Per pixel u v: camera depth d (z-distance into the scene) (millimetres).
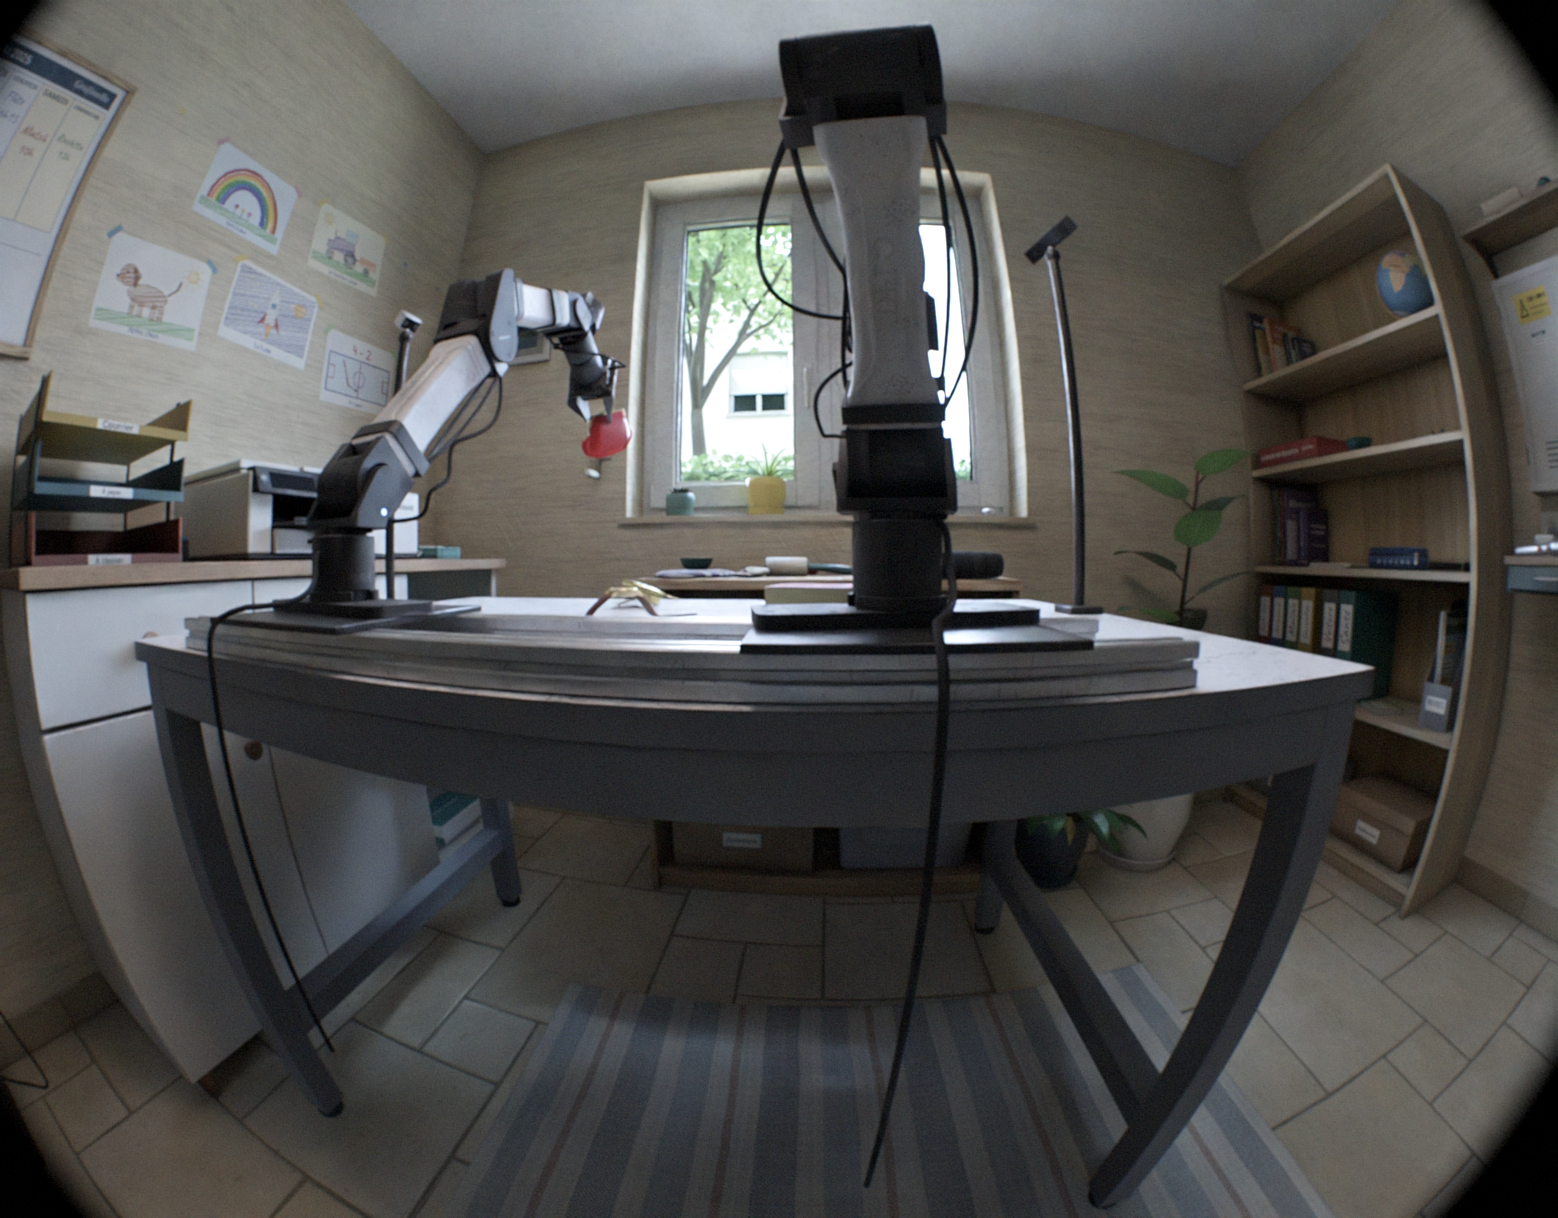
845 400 342
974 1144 471
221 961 404
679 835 1252
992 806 280
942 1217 353
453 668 305
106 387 462
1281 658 321
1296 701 250
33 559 228
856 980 902
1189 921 862
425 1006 702
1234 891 906
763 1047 724
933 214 1559
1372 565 837
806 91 219
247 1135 250
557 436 1594
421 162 1263
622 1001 821
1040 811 278
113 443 397
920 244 269
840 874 1212
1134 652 272
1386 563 784
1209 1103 384
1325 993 462
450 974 811
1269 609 1262
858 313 300
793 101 229
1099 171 1353
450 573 1378
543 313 688
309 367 1038
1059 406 1427
